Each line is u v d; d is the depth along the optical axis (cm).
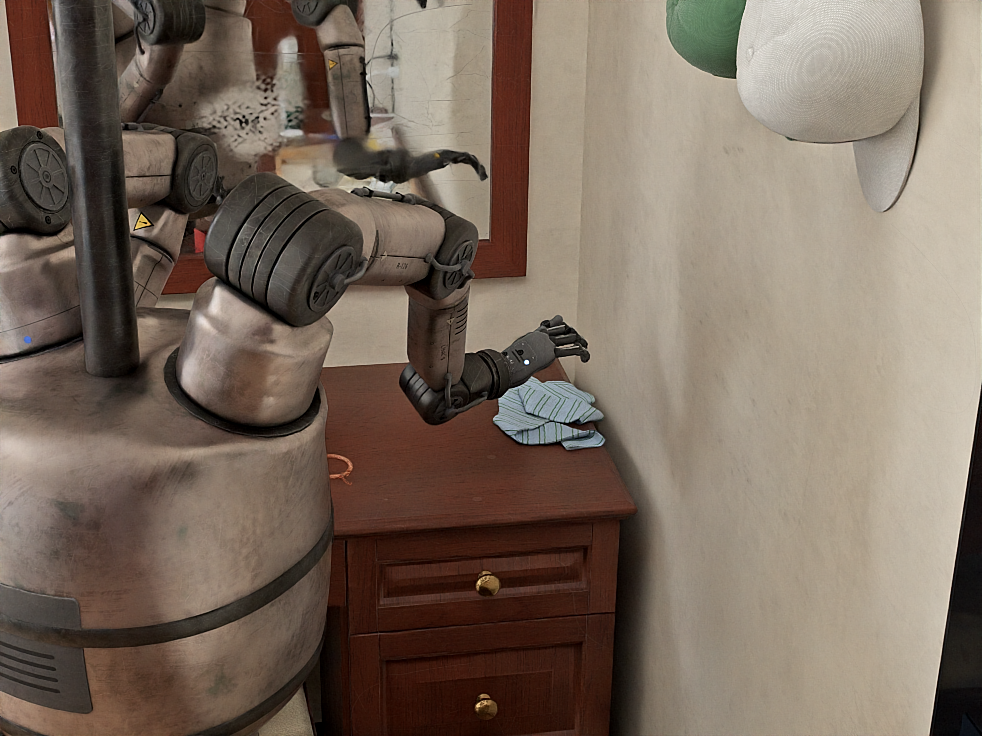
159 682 154.1
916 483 137.4
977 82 122.4
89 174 149.2
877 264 142.8
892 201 138.0
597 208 244.0
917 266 134.7
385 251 162.3
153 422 150.3
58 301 162.6
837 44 126.9
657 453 218.5
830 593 158.6
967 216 125.3
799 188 160.5
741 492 184.0
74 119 147.3
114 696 153.9
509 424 235.3
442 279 177.6
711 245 189.7
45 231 163.1
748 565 183.1
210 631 154.4
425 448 231.1
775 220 167.8
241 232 146.0
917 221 134.2
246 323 148.9
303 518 161.5
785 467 169.2
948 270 129.1
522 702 229.0
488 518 214.1
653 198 213.1
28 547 148.8
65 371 158.6
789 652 171.3
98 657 151.8
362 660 221.4
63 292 162.8
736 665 189.6
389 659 222.4
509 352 212.1
